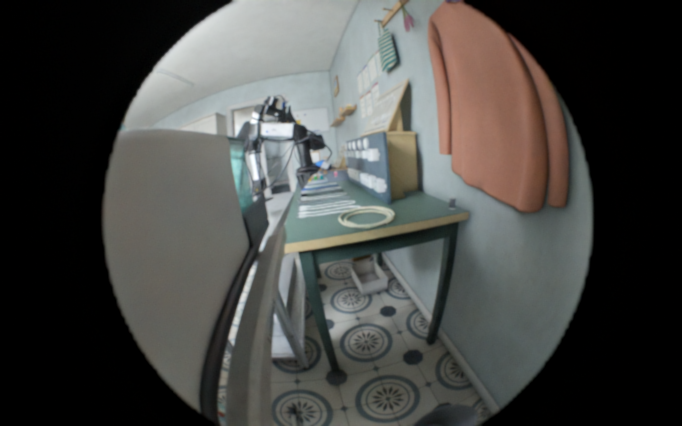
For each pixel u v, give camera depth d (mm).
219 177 157
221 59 1606
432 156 882
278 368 859
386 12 765
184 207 98
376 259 1852
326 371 852
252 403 65
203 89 2289
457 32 360
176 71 1219
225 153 173
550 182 276
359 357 930
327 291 1521
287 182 7396
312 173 881
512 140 369
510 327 467
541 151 273
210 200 137
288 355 822
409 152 971
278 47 1826
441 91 587
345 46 1798
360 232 608
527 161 312
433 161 883
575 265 216
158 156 69
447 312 904
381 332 1087
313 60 2479
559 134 198
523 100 267
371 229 614
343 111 2012
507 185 420
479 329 644
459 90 493
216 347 95
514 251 485
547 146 261
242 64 2002
